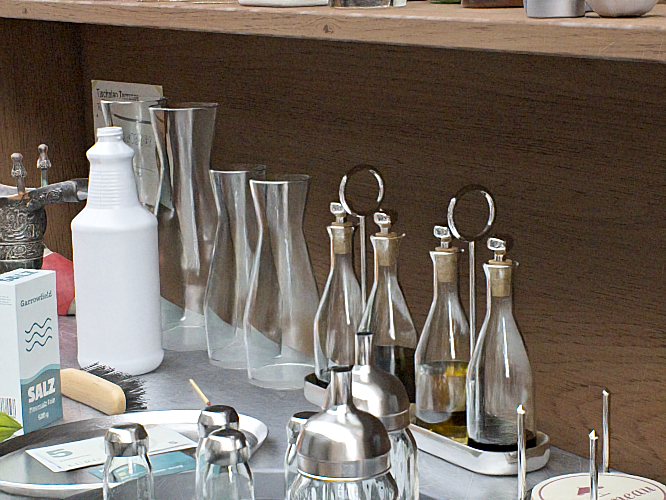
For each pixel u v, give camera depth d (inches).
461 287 60.86
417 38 47.02
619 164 52.80
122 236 66.81
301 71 68.76
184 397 64.77
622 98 52.33
